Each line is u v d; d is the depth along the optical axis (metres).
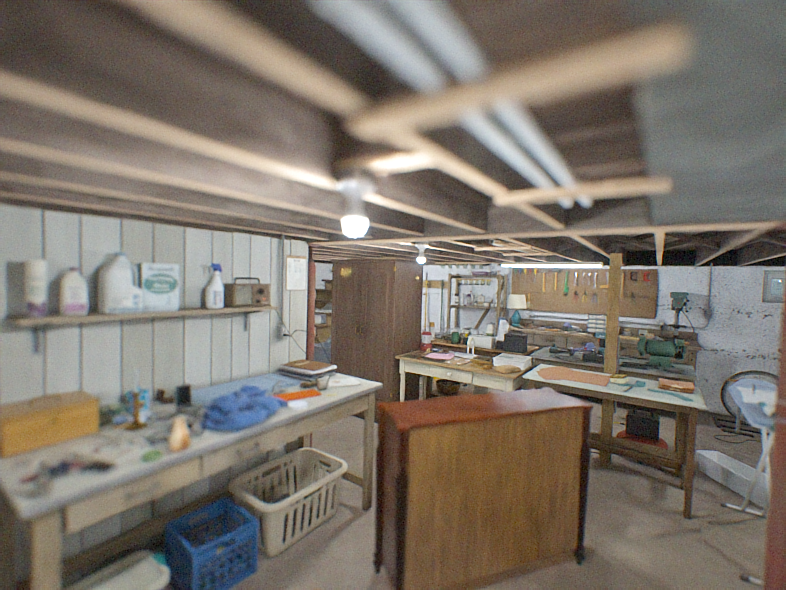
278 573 2.006
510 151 0.799
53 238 1.731
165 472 1.471
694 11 0.372
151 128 0.727
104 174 1.337
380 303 4.032
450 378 3.571
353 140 1.189
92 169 1.308
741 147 0.727
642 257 5.232
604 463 3.344
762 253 3.497
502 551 1.950
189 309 2.138
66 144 0.934
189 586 1.808
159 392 2.044
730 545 2.325
